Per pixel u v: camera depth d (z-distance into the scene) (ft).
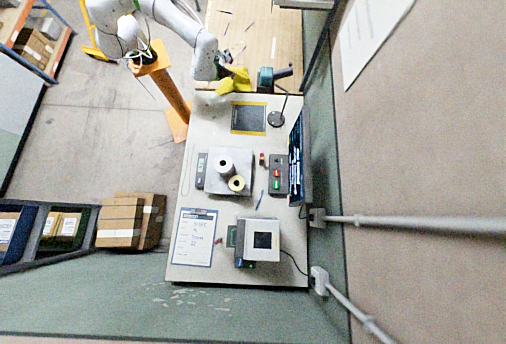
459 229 0.850
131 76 7.374
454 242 0.922
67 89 7.158
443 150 0.999
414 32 1.227
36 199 6.071
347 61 2.090
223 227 3.154
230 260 3.024
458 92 0.939
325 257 2.467
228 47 4.146
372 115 1.625
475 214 0.841
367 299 1.563
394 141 1.353
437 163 1.028
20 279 2.973
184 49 7.775
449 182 0.960
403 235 1.230
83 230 4.662
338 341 1.859
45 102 6.992
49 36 7.047
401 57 1.328
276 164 3.354
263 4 4.507
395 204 1.313
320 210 2.530
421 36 1.172
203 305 2.440
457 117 0.938
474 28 0.883
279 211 3.243
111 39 2.868
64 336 1.733
